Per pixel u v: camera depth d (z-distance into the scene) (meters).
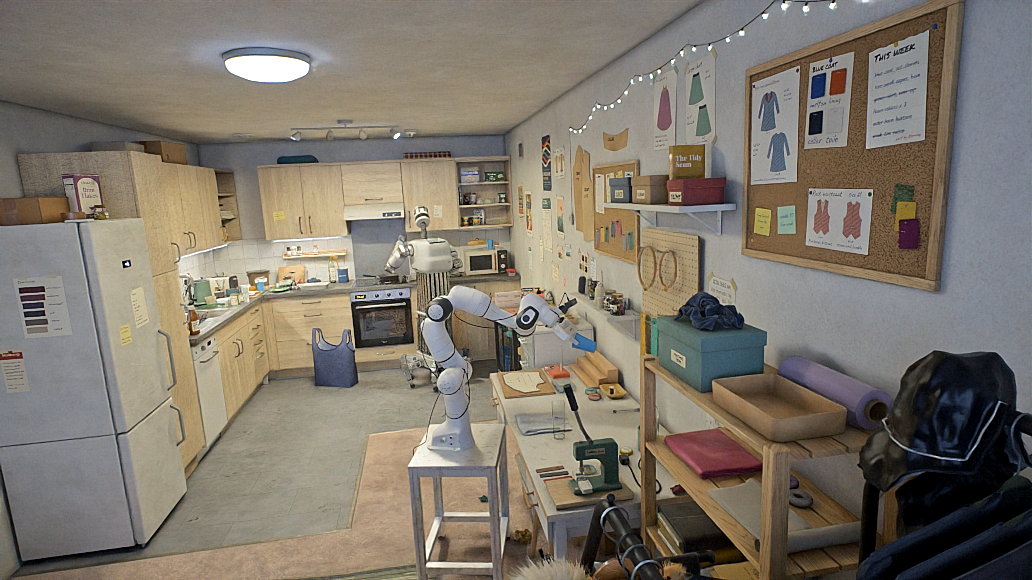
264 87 3.007
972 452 0.775
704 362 1.452
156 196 3.486
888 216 1.212
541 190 4.611
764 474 1.147
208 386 4.069
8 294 2.689
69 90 2.846
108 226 2.857
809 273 1.489
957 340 1.087
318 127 4.835
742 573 1.508
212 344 4.195
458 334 5.920
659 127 2.321
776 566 1.157
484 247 6.393
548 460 2.221
